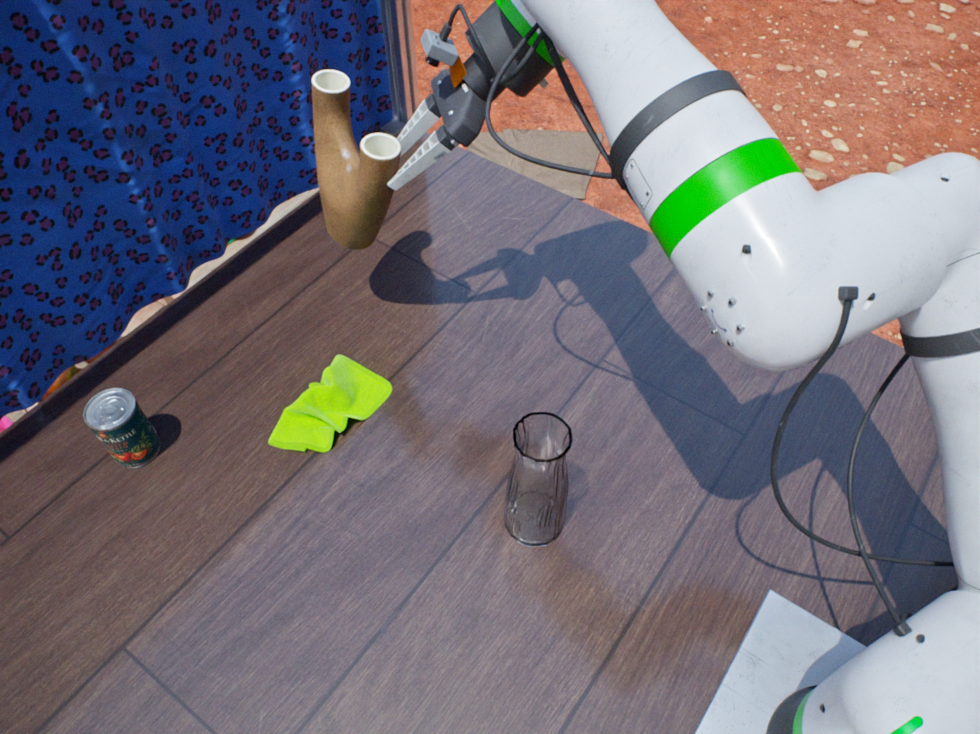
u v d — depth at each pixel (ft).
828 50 11.016
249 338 3.911
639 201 2.052
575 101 2.386
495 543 3.215
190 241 4.092
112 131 3.323
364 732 2.755
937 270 1.913
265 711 2.798
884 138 9.670
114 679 2.864
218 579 3.113
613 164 2.111
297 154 4.415
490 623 3.004
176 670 2.887
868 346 3.879
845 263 1.793
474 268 4.222
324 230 4.415
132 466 3.415
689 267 1.953
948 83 10.498
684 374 3.767
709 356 3.838
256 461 3.460
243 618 3.014
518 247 4.325
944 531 3.241
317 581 3.110
